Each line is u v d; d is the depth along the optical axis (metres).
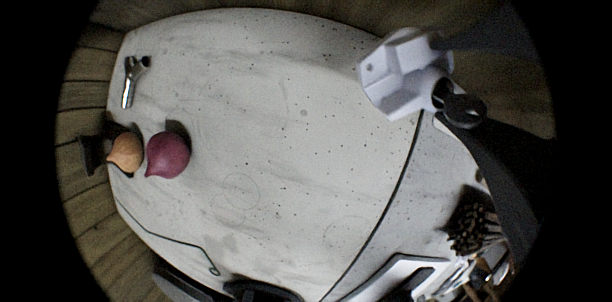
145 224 0.207
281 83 0.159
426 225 0.178
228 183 0.178
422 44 0.051
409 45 0.053
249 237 0.190
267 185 0.176
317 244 0.188
